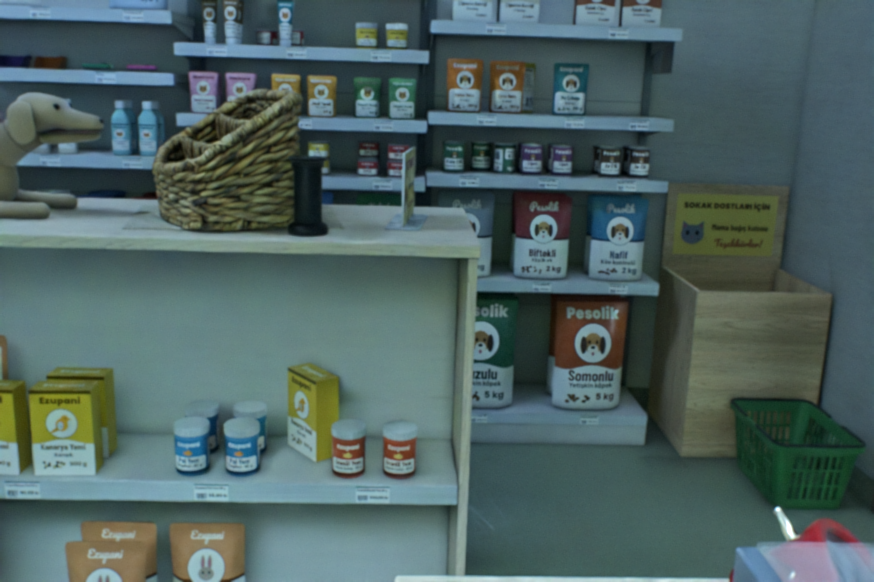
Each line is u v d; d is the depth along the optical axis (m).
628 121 2.984
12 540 1.958
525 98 3.136
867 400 2.845
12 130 1.702
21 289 1.829
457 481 1.752
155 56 3.213
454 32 2.899
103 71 2.891
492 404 3.235
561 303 3.201
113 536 1.851
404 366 1.896
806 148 3.319
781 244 3.460
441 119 2.962
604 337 3.203
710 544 2.555
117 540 1.850
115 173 3.305
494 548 2.493
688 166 3.404
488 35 3.154
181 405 1.899
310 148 3.004
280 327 1.867
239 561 1.870
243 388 1.895
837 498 2.778
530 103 3.157
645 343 3.564
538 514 2.703
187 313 1.853
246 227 1.653
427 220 1.874
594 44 3.255
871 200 2.849
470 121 2.967
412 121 2.960
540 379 3.548
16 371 1.869
